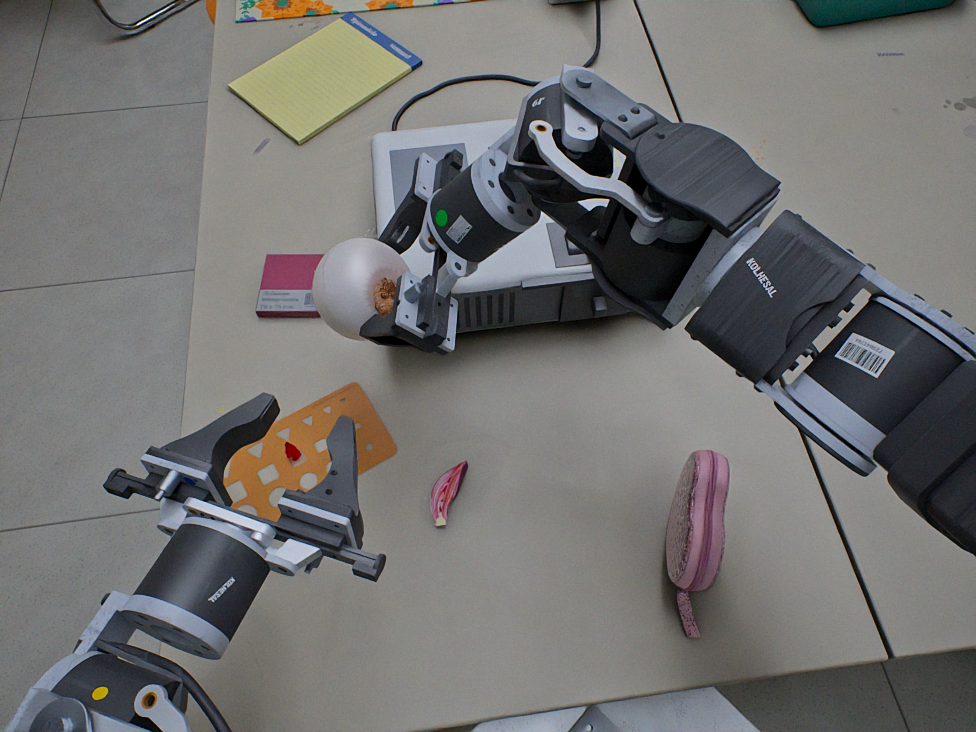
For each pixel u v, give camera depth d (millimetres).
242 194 823
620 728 783
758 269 341
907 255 770
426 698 558
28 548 1362
